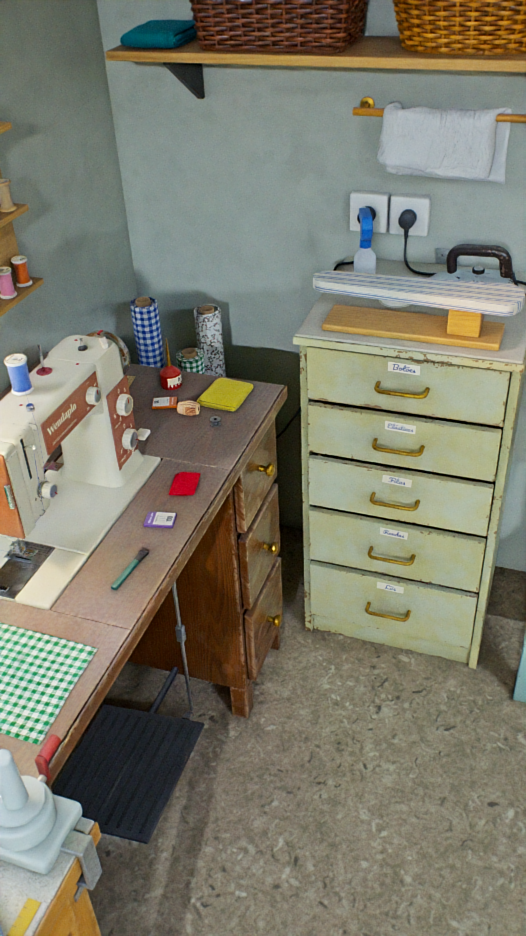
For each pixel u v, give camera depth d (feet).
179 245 6.935
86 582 4.172
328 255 6.554
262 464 5.569
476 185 5.893
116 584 4.119
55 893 2.937
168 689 6.281
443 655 6.886
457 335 5.277
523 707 6.482
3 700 3.600
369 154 6.014
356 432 5.798
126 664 6.987
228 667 6.211
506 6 4.708
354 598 6.711
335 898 5.372
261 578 5.989
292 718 6.489
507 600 7.390
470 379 5.286
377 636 7.014
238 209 6.583
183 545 4.365
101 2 6.028
